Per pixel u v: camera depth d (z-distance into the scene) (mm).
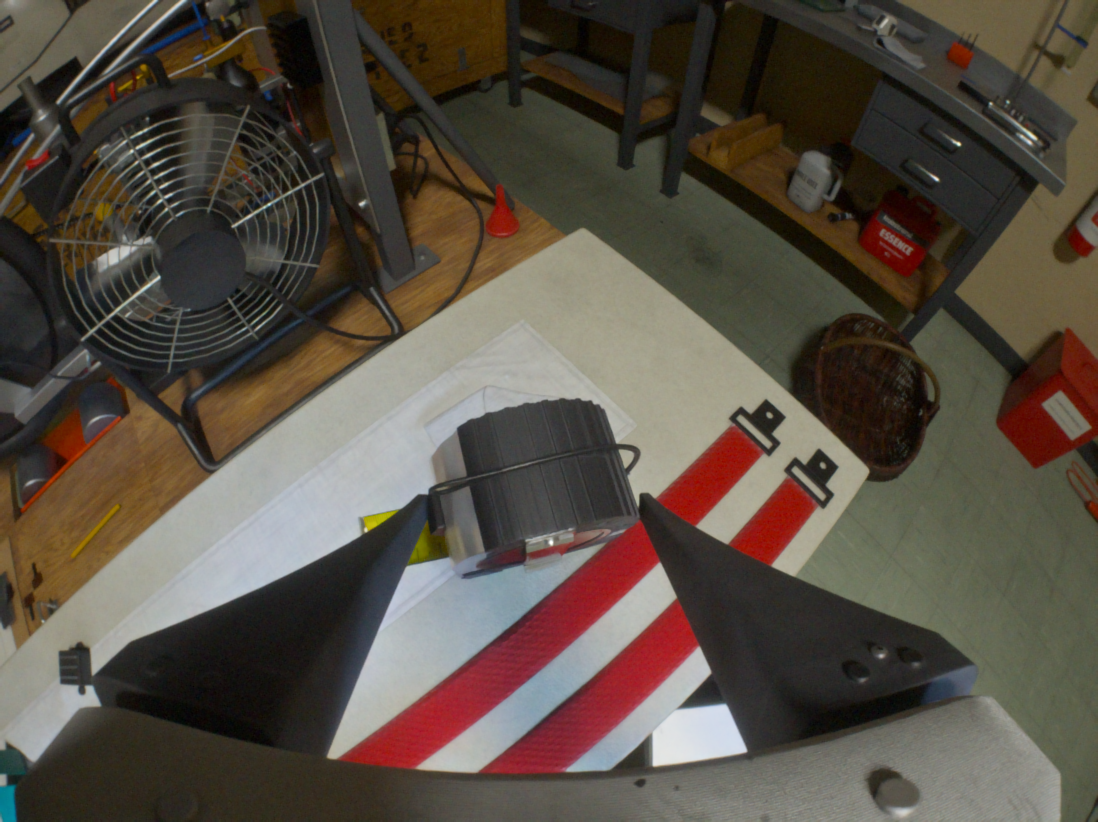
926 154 943
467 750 365
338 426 513
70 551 525
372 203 624
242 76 510
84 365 515
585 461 160
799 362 1469
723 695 88
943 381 1456
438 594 433
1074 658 940
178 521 450
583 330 579
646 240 1708
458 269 786
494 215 800
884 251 1382
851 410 1364
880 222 1326
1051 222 1053
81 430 677
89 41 945
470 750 365
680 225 1757
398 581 130
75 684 326
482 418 162
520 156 1957
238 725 53
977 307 1491
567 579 442
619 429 517
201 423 642
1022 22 740
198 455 582
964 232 1377
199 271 386
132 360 429
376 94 810
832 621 79
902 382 1324
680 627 420
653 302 603
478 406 509
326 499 472
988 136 757
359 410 523
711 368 558
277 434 506
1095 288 1009
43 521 542
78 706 329
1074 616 1011
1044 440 1199
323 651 77
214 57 463
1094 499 1210
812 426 524
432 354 560
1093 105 705
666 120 1857
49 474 591
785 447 511
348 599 93
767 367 1455
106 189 1241
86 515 556
